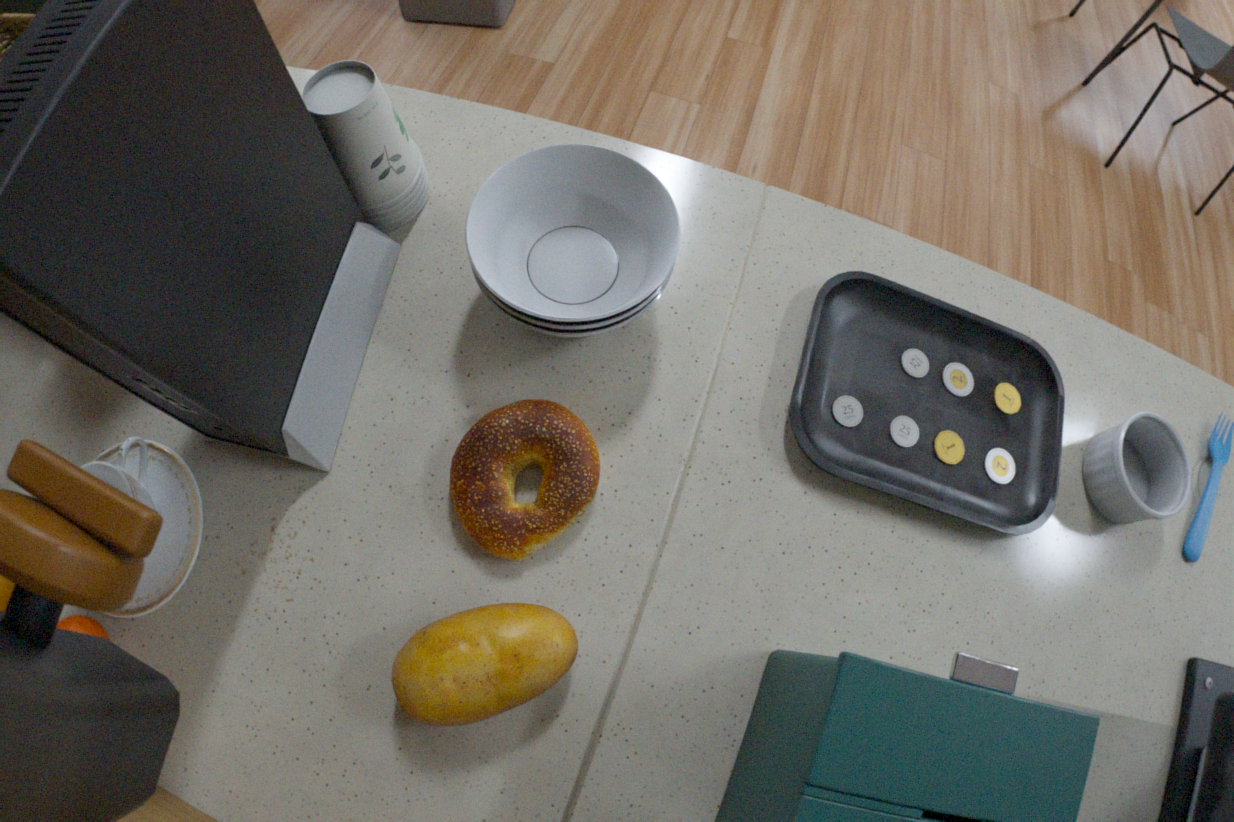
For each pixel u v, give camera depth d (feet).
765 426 1.458
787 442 1.447
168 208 0.800
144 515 0.473
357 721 1.216
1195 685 1.215
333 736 1.202
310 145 1.149
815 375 1.472
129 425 1.405
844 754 0.847
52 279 0.615
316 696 1.228
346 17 6.006
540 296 1.436
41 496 0.471
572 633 1.191
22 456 0.481
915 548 1.372
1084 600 1.332
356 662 1.257
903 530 1.385
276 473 1.383
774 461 1.431
